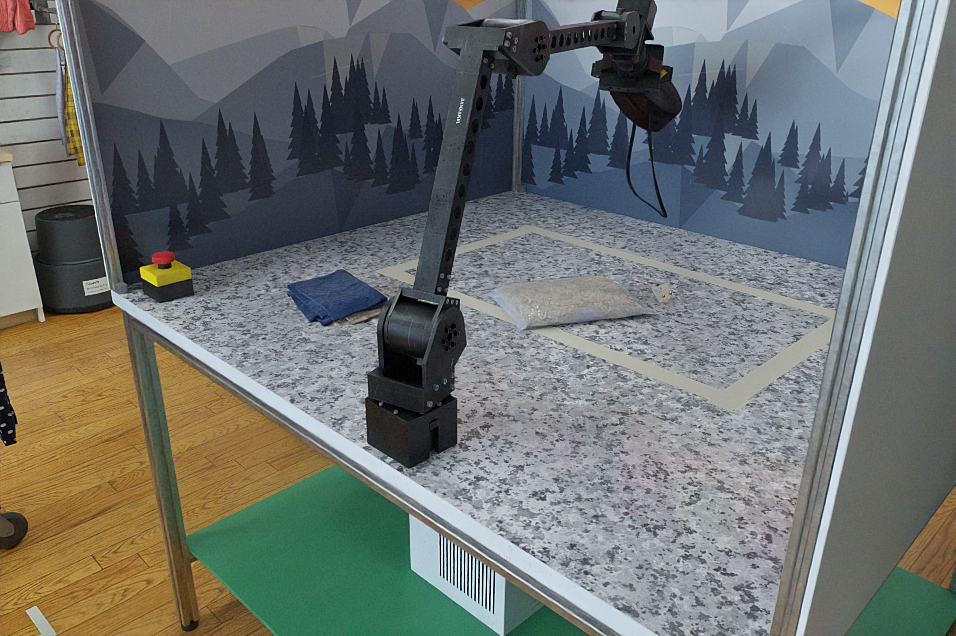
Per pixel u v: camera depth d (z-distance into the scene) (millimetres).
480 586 1528
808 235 1710
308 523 1835
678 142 1869
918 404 674
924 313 596
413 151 1959
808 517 588
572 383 1181
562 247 1786
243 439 2594
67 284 3484
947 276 615
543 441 1031
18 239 3274
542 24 1015
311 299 1407
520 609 1538
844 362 536
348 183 1845
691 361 1255
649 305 1470
